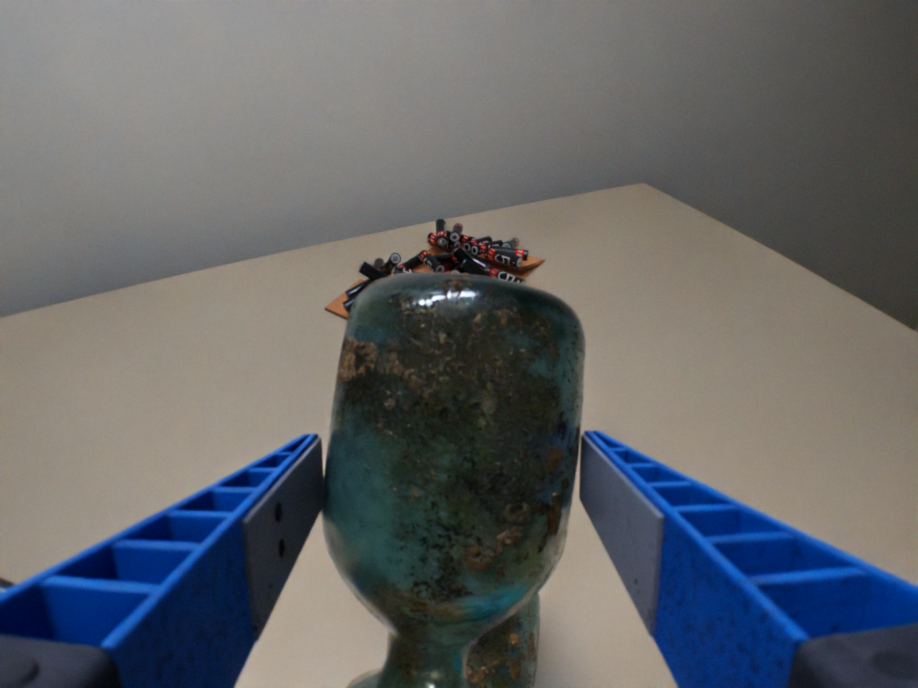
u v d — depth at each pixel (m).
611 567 0.347
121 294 0.730
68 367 0.589
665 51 0.902
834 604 0.066
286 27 0.713
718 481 0.396
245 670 0.306
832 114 1.088
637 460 0.124
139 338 0.628
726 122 1.016
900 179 1.265
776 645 0.056
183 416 0.504
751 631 0.062
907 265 1.464
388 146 0.845
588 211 0.837
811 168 1.148
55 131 0.681
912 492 0.366
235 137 0.766
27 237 0.736
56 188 0.718
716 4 0.882
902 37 1.039
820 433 0.425
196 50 0.691
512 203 0.966
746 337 0.540
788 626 0.055
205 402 0.520
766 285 0.621
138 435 0.486
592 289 0.641
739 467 0.405
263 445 0.465
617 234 0.761
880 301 1.507
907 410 0.435
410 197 0.901
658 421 0.454
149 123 0.718
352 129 0.814
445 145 0.873
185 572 0.070
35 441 0.487
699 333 0.552
